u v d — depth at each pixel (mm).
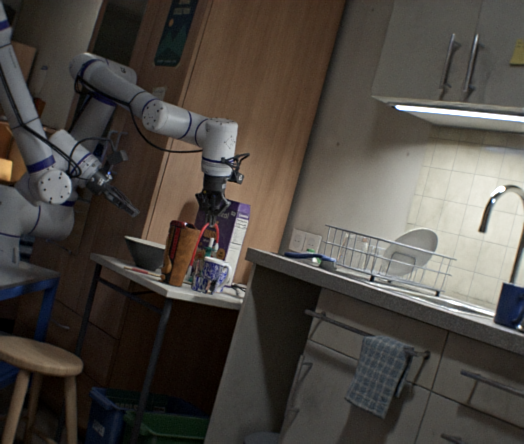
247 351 2492
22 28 6684
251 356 2503
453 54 2368
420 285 2387
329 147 3224
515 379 1668
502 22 2238
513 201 2464
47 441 2503
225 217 2883
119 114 3313
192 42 2965
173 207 3005
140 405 2387
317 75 3271
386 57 2597
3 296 2636
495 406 1692
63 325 3328
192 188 3036
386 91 2567
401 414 1896
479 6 2319
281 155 3235
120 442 2678
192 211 3052
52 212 3161
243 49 3061
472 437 1720
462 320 1777
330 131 3239
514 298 1818
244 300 2467
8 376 2918
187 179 3018
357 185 3054
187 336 3126
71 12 5811
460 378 1784
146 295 2999
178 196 3009
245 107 3107
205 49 2971
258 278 2471
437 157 2753
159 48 3161
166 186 2975
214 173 2637
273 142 3204
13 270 2988
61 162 2452
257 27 3079
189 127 2643
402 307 1926
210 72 2999
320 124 3296
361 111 3119
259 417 2560
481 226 2178
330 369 2118
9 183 5735
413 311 1896
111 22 3588
